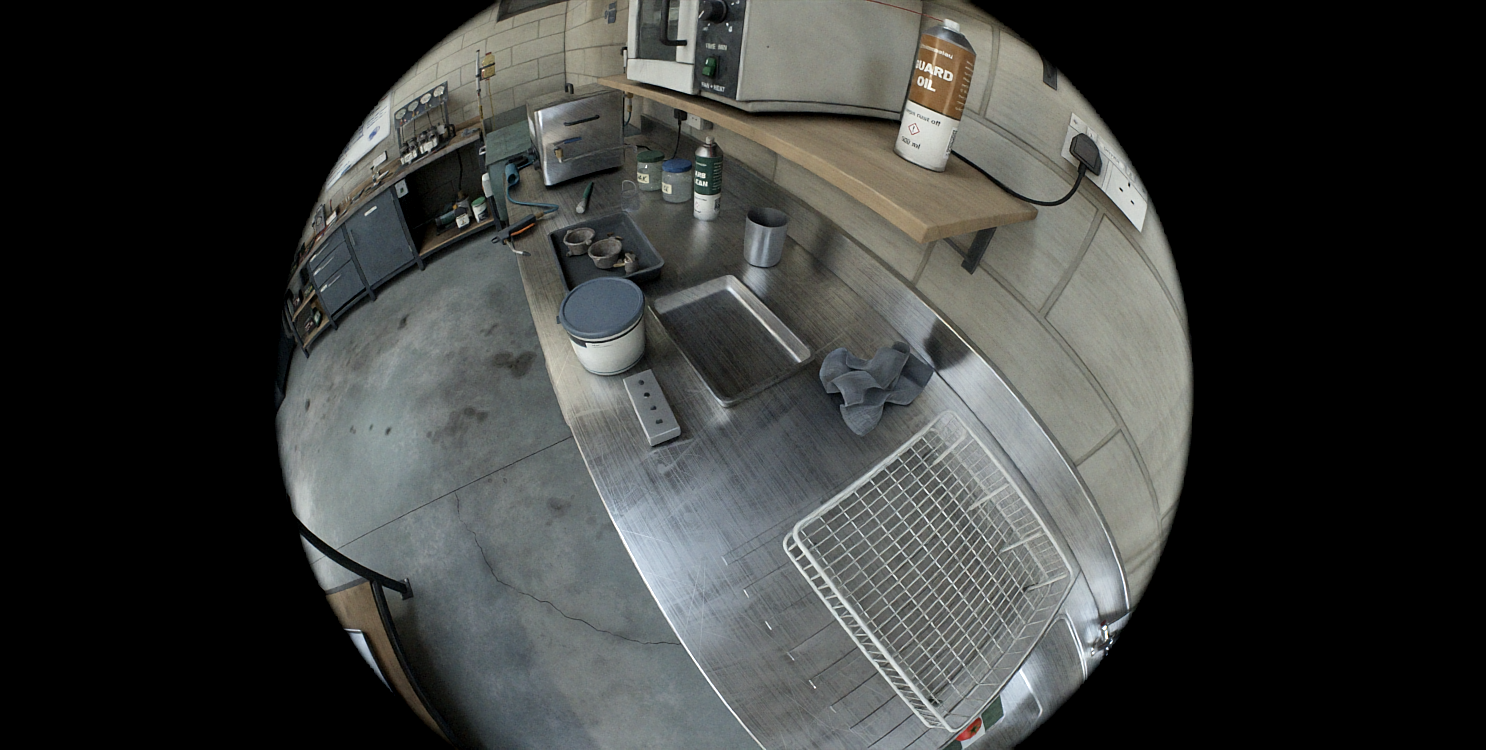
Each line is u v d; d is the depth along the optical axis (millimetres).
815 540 466
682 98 438
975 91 328
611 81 600
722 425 557
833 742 297
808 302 728
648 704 923
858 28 288
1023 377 500
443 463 1344
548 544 1228
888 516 489
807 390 605
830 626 396
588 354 547
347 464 1210
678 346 591
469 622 978
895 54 340
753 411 575
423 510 1200
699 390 590
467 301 1938
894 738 290
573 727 812
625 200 936
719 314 683
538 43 1641
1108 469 367
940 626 389
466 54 1267
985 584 393
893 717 313
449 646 885
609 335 513
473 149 2115
